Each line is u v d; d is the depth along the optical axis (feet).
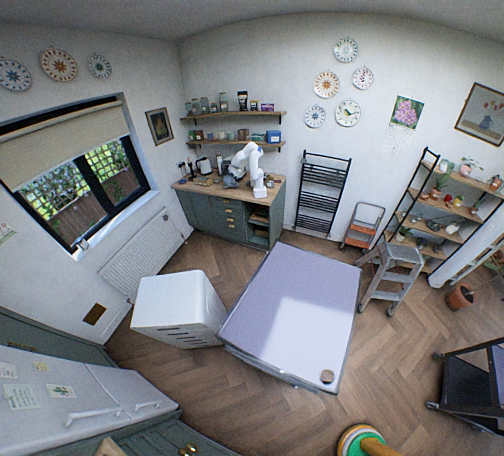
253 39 3.422
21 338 1.398
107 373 2.486
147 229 5.429
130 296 5.033
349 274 2.776
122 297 4.967
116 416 1.501
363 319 5.139
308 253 3.157
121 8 1.499
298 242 7.961
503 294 4.597
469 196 3.894
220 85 4.760
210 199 6.273
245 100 4.633
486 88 1.931
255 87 4.542
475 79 1.984
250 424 3.029
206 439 2.409
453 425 2.095
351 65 3.219
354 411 3.084
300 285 2.670
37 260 2.246
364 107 3.893
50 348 1.854
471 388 2.326
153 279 3.315
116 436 1.241
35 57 1.169
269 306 2.419
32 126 1.668
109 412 1.393
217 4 2.160
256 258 7.310
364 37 2.581
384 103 3.570
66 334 2.725
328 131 4.840
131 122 3.944
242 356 1.925
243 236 7.135
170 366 4.038
